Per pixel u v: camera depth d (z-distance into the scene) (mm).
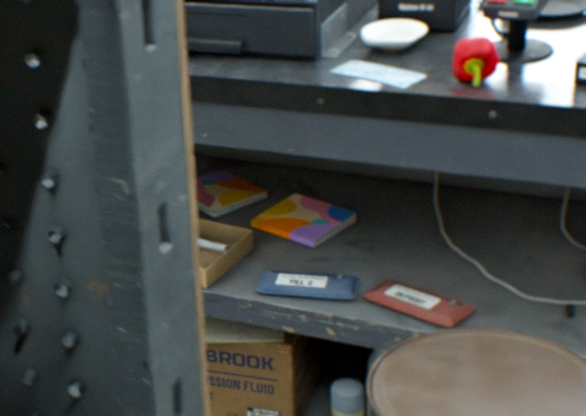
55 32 457
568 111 1891
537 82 1989
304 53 2192
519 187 2717
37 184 496
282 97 2143
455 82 2032
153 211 427
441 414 1716
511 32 2103
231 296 2470
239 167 3026
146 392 504
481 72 1999
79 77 461
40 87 473
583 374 1762
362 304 2381
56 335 529
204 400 495
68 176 485
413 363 1837
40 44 463
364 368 2900
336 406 2500
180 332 463
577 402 1704
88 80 448
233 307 2481
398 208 2726
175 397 496
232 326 2663
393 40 2165
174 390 495
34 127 483
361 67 2144
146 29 425
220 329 2658
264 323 2457
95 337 517
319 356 2875
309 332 2409
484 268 2447
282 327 2438
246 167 3021
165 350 454
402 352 1867
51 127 479
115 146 455
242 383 2680
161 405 458
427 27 2264
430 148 2046
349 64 2167
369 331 2334
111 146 456
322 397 2816
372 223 2677
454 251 2523
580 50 2094
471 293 2369
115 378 522
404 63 2141
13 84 479
